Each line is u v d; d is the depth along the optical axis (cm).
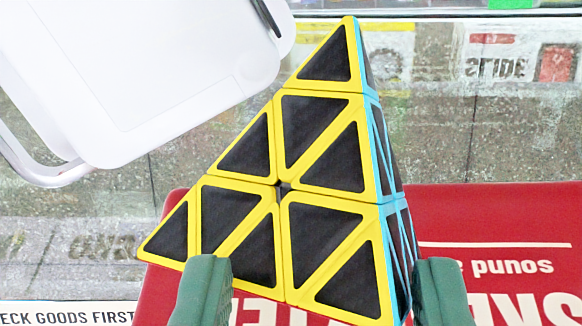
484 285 37.5
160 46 33.2
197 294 20.0
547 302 36.4
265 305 37.3
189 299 19.9
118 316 50.7
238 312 37.0
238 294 37.9
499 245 39.7
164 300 37.6
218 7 32.8
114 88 33.7
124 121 34.4
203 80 34.0
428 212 42.0
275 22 33.7
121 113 34.2
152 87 33.9
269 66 34.0
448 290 20.1
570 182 43.7
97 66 33.3
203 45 33.3
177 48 33.3
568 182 43.8
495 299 36.7
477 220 41.3
